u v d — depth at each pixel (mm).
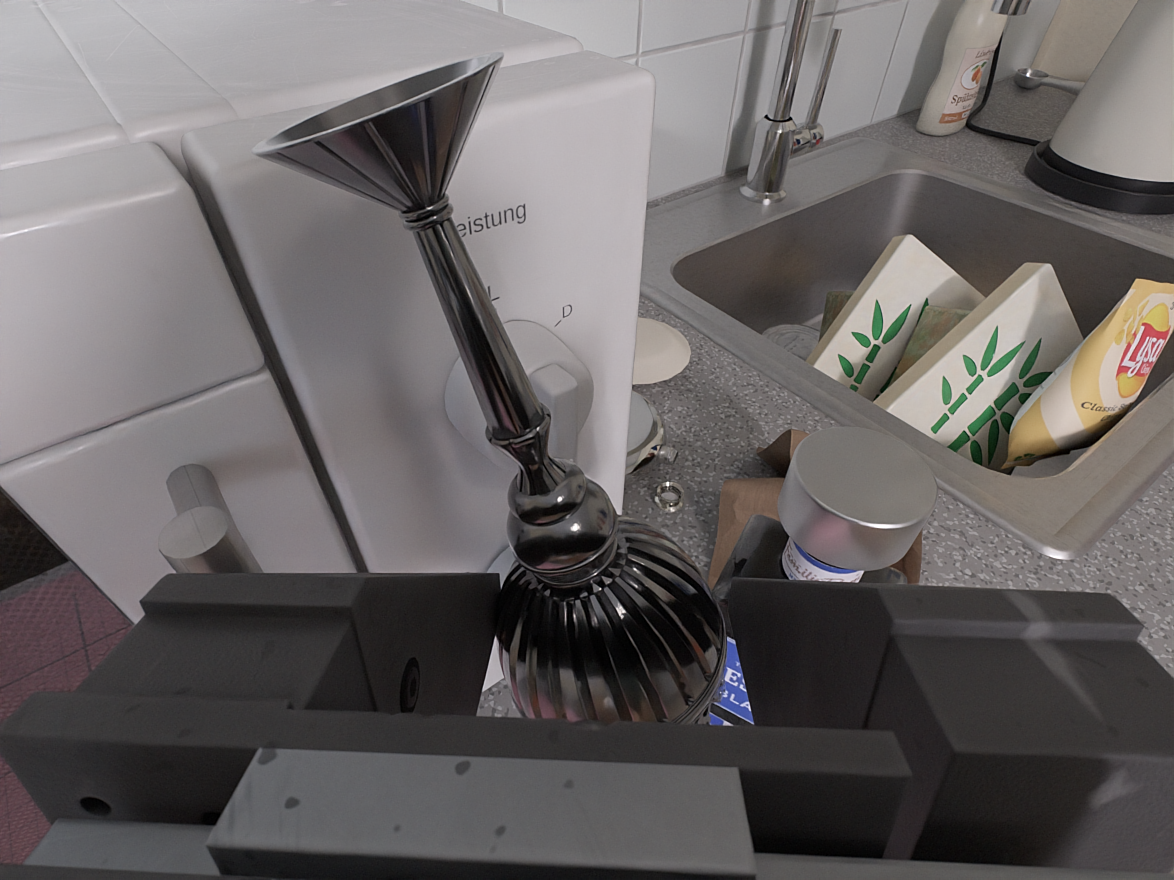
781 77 643
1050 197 729
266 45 172
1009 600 69
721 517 372
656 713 141
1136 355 451
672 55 633
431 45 171
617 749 52
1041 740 56
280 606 71
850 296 565
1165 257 634
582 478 131
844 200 754
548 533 128
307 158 79
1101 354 438
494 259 163
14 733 55
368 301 148
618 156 167
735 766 51
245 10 204
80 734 55
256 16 198
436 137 82
